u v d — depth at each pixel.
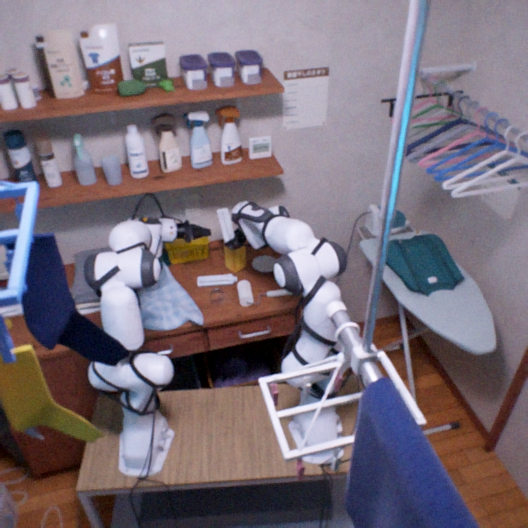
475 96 2.101
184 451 1.741
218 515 1.925
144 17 1.764
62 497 2.248
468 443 2.429
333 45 1.992
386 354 2.878
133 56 1.728
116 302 1.414
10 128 1.866
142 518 1.919
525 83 1.824
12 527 2.059
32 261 0.841
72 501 2.233
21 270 0.606
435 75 2.181
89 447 1.758
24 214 0.701
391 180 0.674
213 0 1.788
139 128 1.988
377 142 2.304
